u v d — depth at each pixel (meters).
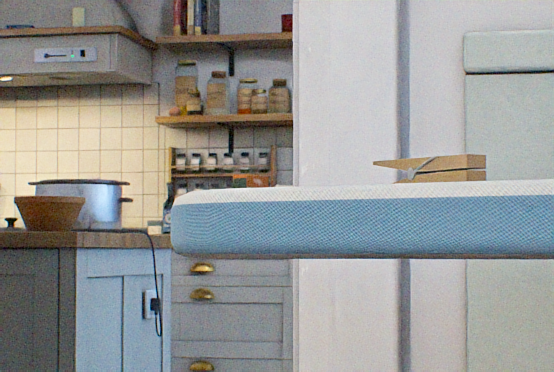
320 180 0.940
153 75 6.234
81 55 5.770
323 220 0.549
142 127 6.223
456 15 0.945
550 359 0.915
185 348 5.519
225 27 6.175
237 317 5.489
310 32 0.950
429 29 0.949
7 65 5.846
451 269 0.937
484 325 0.925
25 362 3.548
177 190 6.173
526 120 0.926
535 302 0.919
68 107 6.300
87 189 4.063
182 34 6.016
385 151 0.929
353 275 0.929
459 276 0.936
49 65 5.807
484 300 0.926
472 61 0.930
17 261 3.558
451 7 0.946
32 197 3.751
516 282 0.922
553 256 0.502
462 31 0.944
